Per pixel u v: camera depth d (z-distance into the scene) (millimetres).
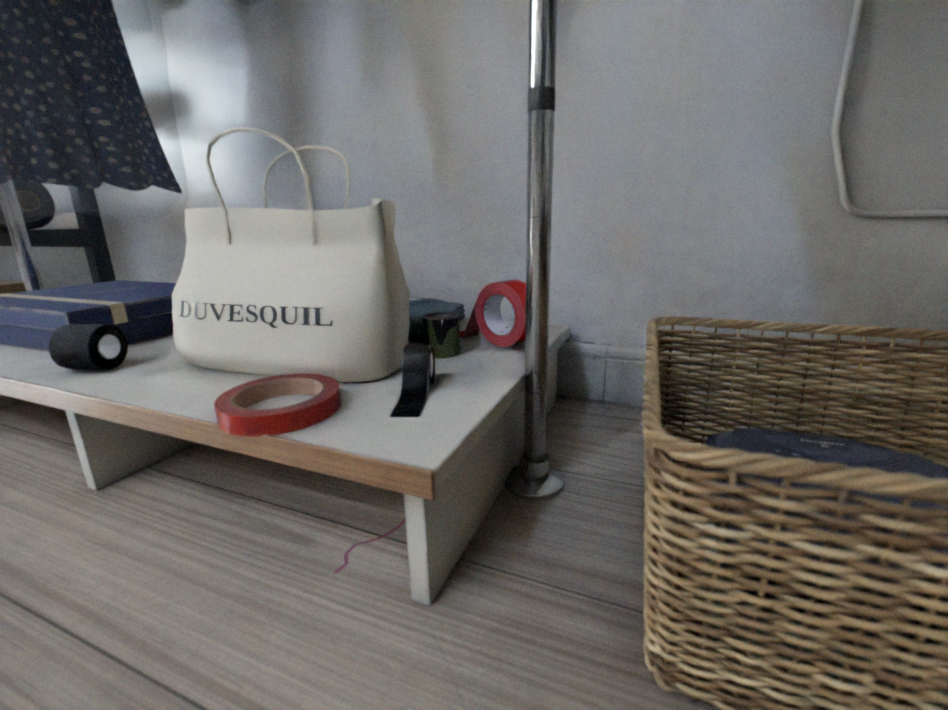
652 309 702
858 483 206
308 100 839
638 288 702
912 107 530
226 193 977
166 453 610
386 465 325
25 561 426
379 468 328
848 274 596
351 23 767
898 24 517
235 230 524
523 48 675
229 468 580
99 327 534
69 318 588
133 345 659
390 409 418
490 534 450
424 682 307
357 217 474
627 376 737
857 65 539
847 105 552
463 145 749
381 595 379
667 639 282
